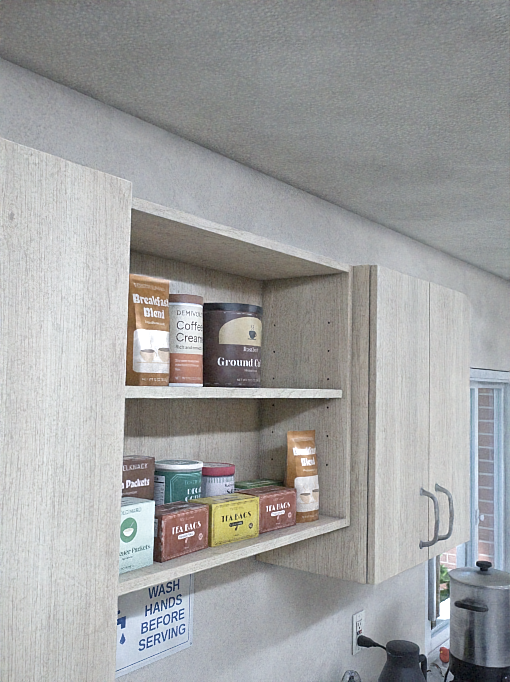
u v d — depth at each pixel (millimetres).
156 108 1319
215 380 1306
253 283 1631
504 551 3326
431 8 953
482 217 2096
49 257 813
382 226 2231
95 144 1281
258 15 981
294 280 1603
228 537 1219
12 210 774
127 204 914
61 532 817
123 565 1014
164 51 1093
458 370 1869
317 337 1553
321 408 1534
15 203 777
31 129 1170
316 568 1537
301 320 1583
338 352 1517
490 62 1106
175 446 1405
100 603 861
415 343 1646
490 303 3079
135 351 1130
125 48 1086
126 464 1195
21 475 775
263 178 1708
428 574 2485
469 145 1483
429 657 2461
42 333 802
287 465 1434
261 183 1700
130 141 1352
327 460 1515
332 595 1925
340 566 1500
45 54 1111
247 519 1258
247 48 1077
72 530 830
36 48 1092
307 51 1083
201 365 1261
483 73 1145
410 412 1614
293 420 1578
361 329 1508
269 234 1723
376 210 2040
